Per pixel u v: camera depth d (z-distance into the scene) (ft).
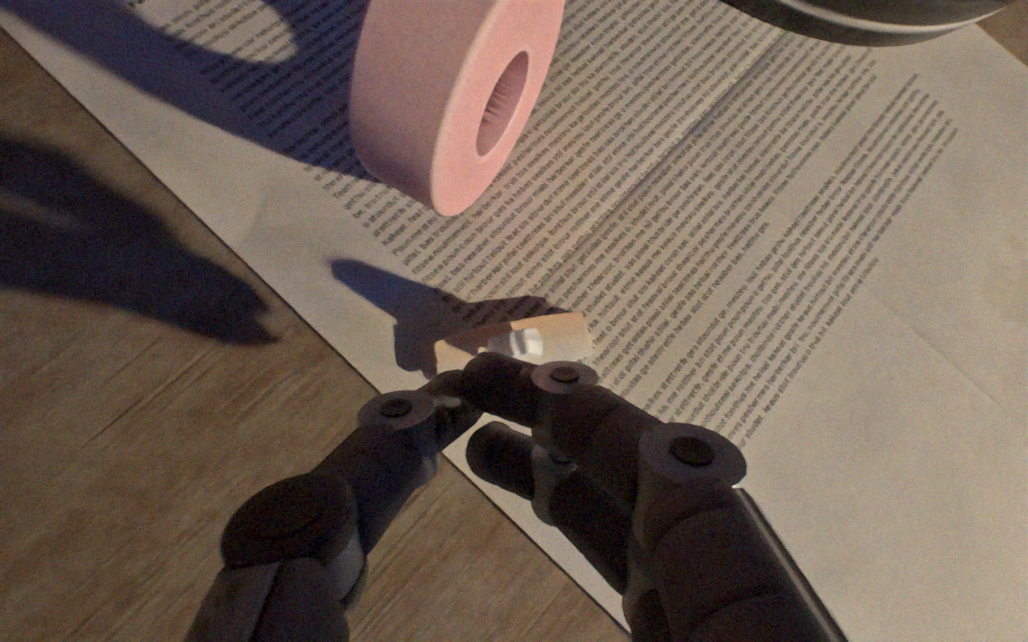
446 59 0.270
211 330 0.422
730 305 0.492
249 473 0.402
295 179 0.458
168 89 0.460
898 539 0.462
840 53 0.586
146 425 0.399
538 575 0.415
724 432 0.462
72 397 0.396
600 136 0.514
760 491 0.454
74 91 0.448
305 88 0.480
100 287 0.418
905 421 0.490
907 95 0.586
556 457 0.285
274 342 0.427
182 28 0.476
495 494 0.421
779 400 0.477
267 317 0.431
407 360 0.436
